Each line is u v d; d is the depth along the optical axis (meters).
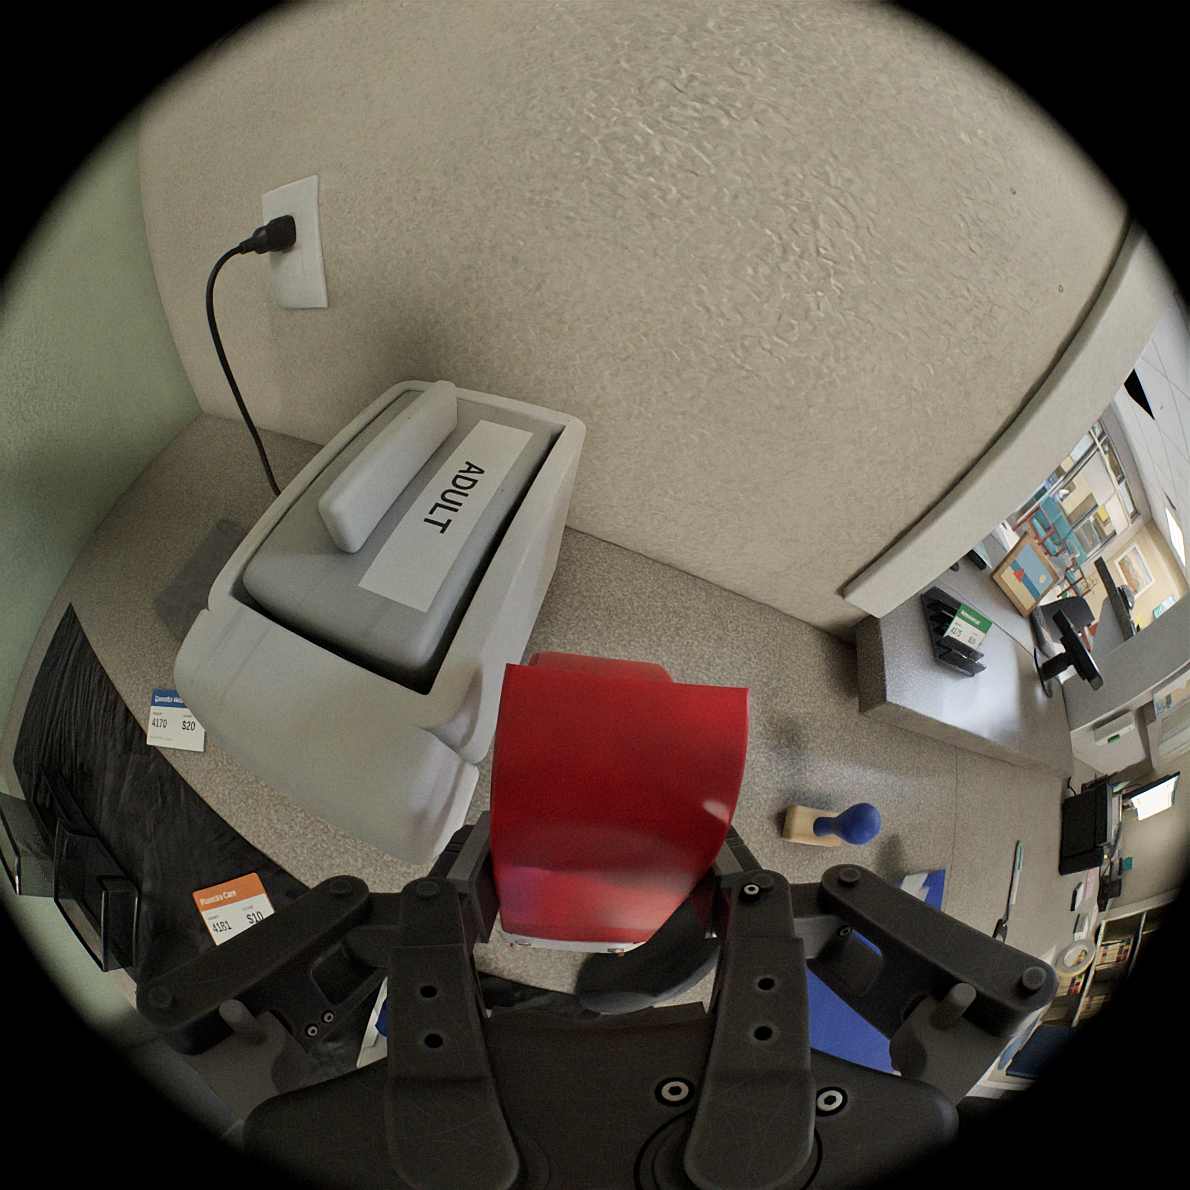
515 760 0.065
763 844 0.235
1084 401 0.066
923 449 0.176
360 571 0.125
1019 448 0.122
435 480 0.154
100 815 0.093
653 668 0.104
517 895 0.074
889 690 0.260
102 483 0.212
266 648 0.107
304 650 0.111
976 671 0.302
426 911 0.050
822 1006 0.145
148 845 0.111
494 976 0.156
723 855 0.070
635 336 0.198
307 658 0.110
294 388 0.297
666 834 0.065
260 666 0.103
